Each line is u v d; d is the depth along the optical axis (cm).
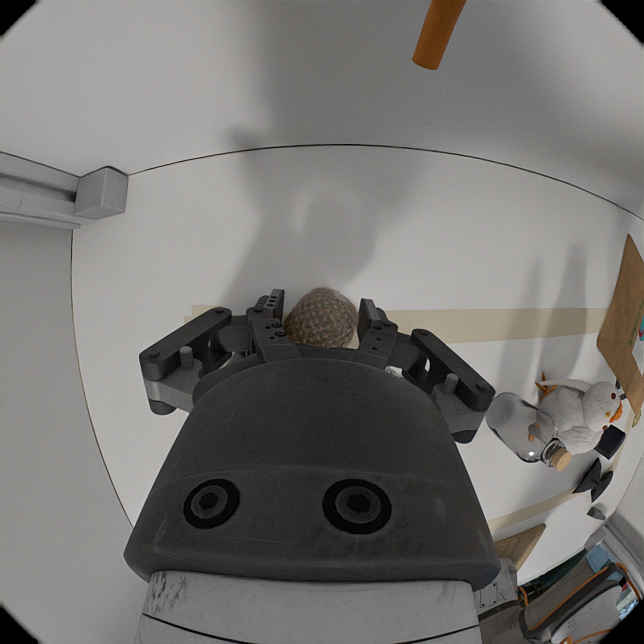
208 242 22.1
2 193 9.3
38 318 18.0
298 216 21.7
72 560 13.5
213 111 14.3
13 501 9.7
